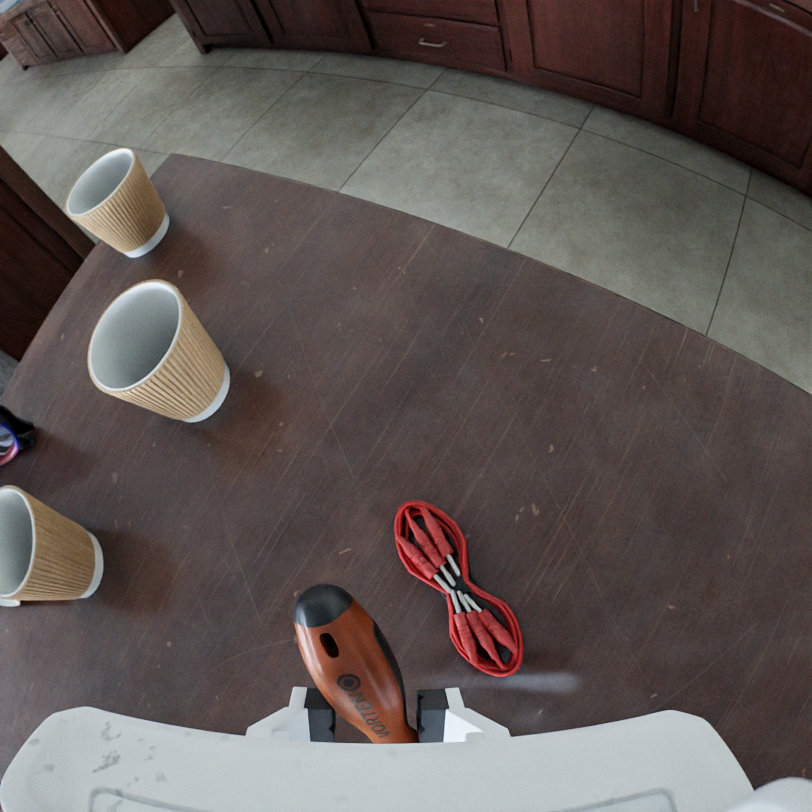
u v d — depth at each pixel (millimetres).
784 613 340
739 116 1288
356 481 456
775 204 1426
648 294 1415
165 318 482
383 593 420
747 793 91
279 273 549
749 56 1060
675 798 99
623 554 391
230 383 515
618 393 435
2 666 462
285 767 122
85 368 570
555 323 468
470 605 403
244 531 461
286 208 581
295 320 524
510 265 497
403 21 1700
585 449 426
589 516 407
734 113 1292
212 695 414
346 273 531
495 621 379
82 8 2333
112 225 539
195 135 2103
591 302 468
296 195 585
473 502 431
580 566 396
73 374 572
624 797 105
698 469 399
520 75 1700
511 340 471
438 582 400
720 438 403
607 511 406
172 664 430
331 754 130
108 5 2394
